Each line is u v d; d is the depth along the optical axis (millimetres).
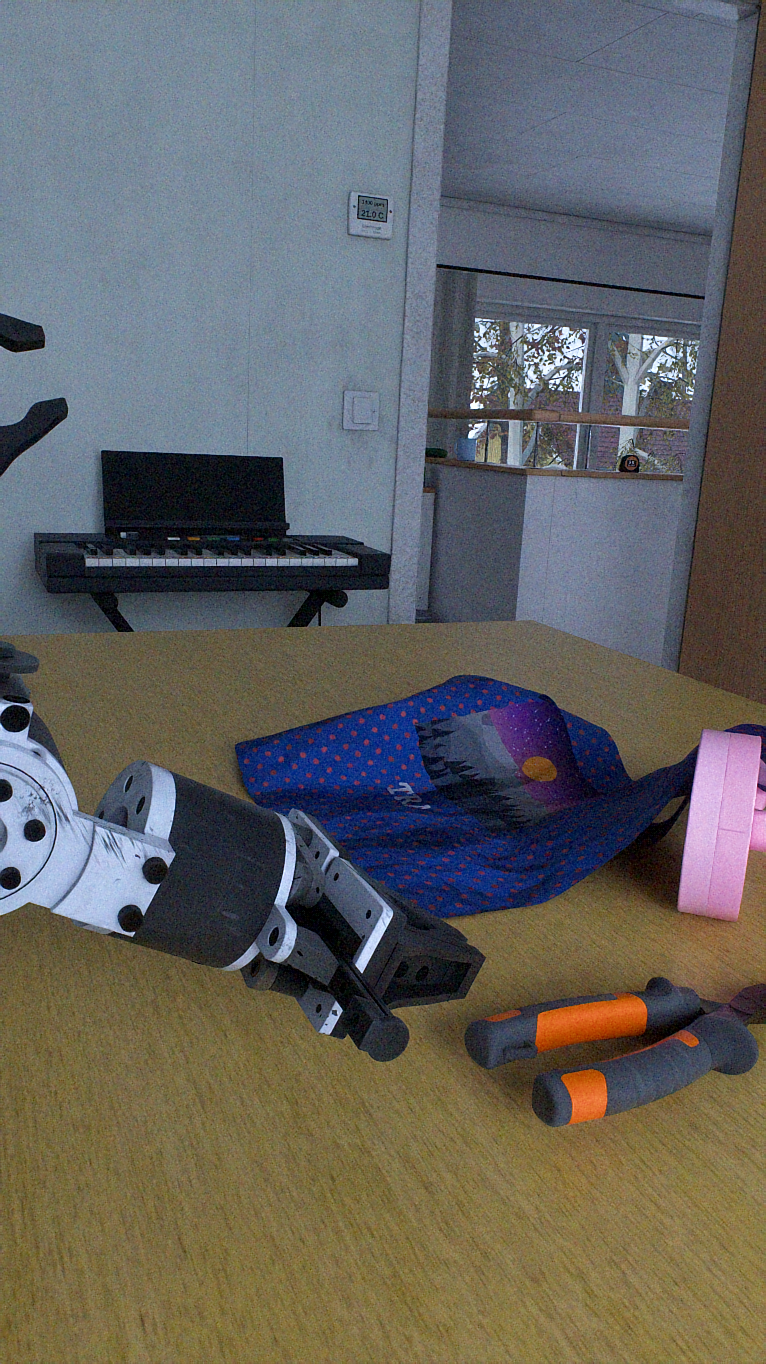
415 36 2175
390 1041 288
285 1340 312
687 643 2807
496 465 3999
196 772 803
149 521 2077
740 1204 378
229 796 346
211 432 2213
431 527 4548
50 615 2177
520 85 4489
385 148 2208
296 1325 317
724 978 536
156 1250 343
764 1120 425
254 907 329
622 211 6879
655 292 7372
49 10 1913
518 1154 397
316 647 1269
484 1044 426
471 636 1388
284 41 2080
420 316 2314
